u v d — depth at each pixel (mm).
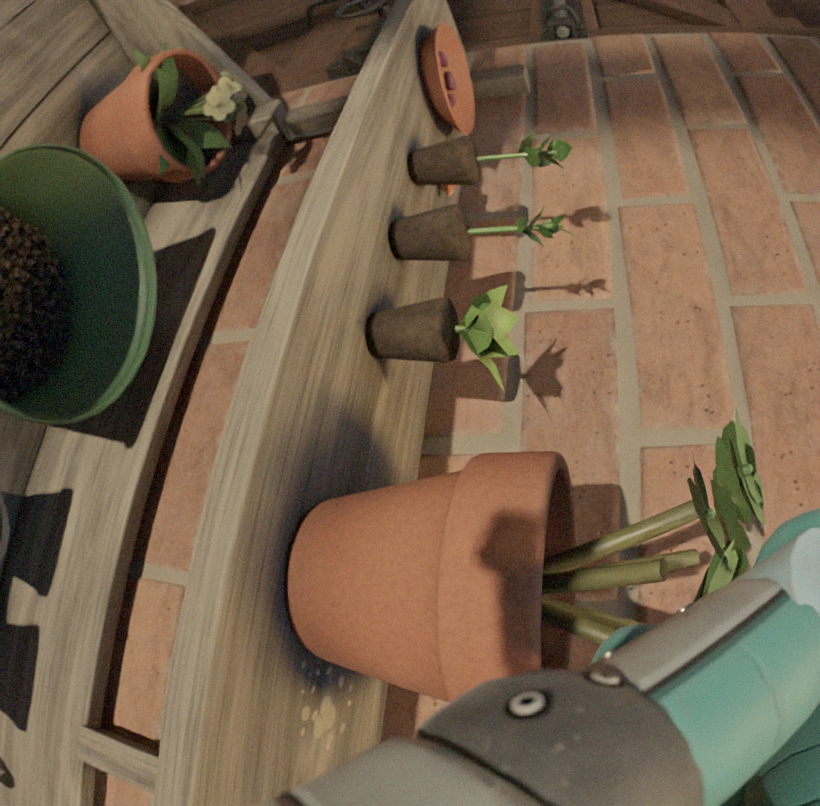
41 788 321
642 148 524
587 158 532
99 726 358
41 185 410
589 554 243
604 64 615
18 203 422
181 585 424
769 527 332
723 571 190
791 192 452
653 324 426
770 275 417
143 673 391
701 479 217
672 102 553
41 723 353
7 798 320
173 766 173
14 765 336
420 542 221
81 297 495
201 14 1427
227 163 652
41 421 365
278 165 673
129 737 365
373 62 378
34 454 494
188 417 506
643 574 207
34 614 407
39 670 378
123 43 561
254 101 653
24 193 411
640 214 480
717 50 590
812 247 418
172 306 539
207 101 511
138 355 473
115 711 379
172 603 416
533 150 381
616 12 780
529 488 218
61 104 498
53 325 470
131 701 380
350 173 321
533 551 199
